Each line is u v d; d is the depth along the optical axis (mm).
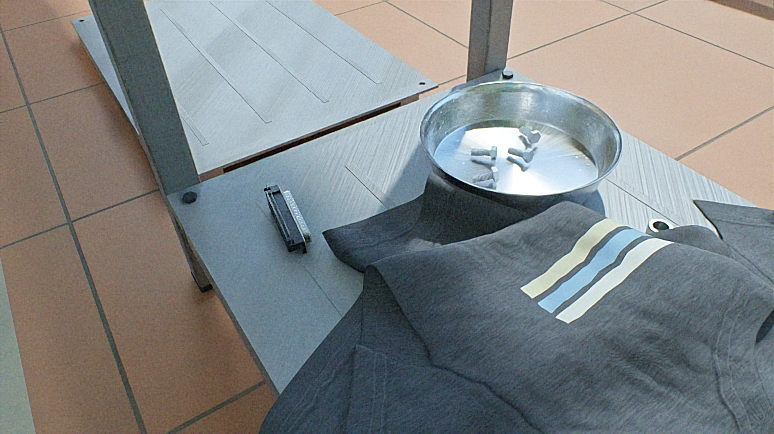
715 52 856
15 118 790
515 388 304
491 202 394
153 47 393
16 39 981
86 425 446
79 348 501
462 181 395
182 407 455
